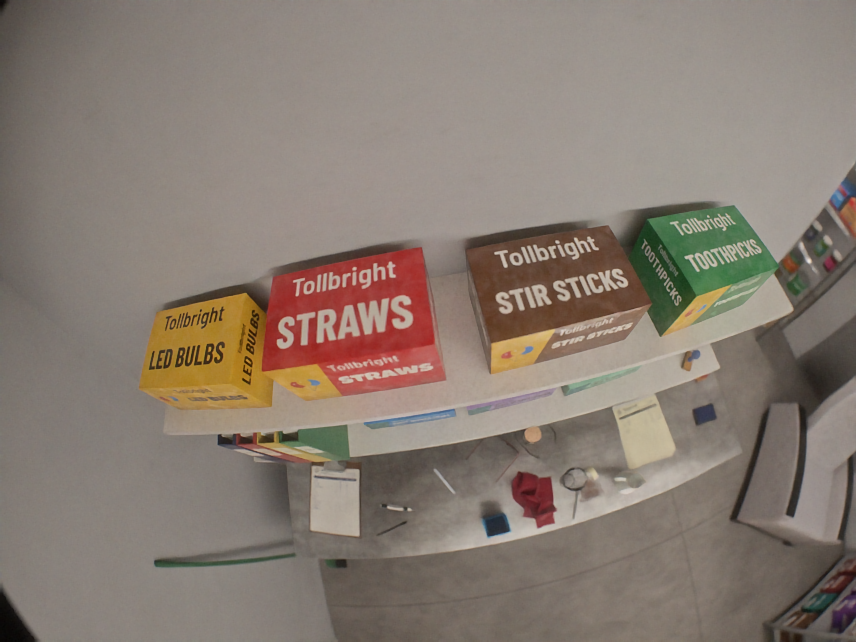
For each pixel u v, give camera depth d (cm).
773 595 125.3
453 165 47.1
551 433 130.9
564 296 50.6
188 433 51.2
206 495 99.3
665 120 44.7
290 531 152.5
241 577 95.4
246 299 52.0
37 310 37.9
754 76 36.6
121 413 68.3
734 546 157.7
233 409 53.8
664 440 125.7
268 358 43.7
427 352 46.5
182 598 57.1
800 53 30.8
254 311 54.3
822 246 164.7
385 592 159.1
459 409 92.1
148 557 53.6
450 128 41.8
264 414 53.7
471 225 58.4
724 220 57.0
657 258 56.3
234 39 23.7
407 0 26.4
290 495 115.8
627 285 51.5
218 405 51.4
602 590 156.5
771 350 236.3
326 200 47.0
